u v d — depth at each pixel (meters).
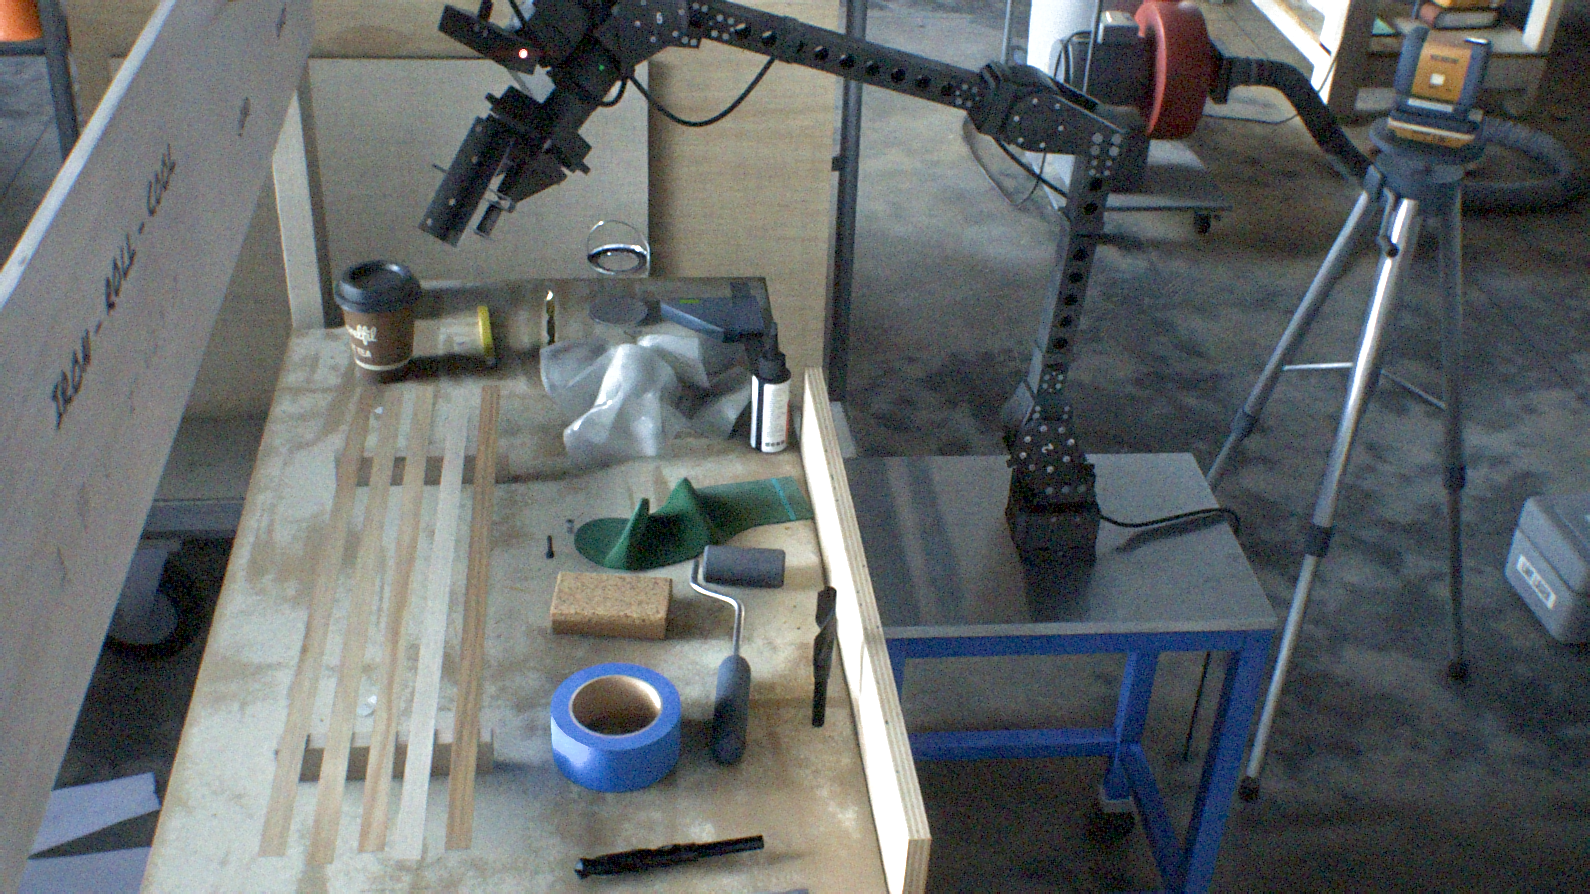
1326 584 3.137
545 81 1.630
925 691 2.846
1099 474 2.185
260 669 1.588
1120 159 4.254
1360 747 2.777
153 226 1.237
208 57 1.428
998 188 4.493
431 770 1.478
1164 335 3.888
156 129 1.251
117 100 1.155
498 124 1.642
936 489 2.141
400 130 2.682
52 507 0.994
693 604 1.695
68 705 1.017
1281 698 2.608
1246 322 3.956
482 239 2.773
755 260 2.858
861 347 3.785
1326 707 2.855
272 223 2.726
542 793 1.472
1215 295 4.061
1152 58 4.152
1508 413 3.668
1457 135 2.322
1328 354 3.848
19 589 0.934
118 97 1.159
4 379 0.916
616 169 2.745
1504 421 3.640
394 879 1.385
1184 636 1.959
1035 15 4.543
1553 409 3.690
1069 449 1.958
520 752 1.512
